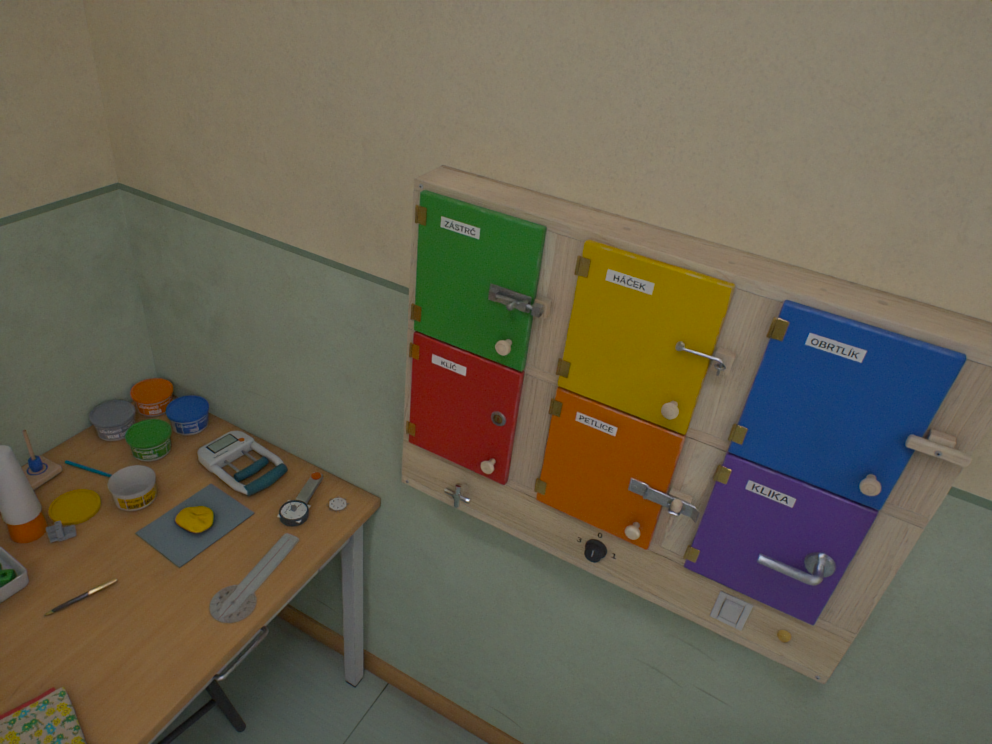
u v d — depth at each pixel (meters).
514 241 1.068
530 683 1.757
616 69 0.984
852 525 1.011
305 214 1.398
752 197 0.975
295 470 1.744
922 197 0.876
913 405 0.892
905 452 0.925
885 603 1.165
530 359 1.177
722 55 0.912
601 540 1.288
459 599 1.739
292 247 1.458
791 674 1.333
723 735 1.502
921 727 1.243
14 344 1.553
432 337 1.248
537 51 1.027
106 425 1.727
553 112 1.057
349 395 1.587
